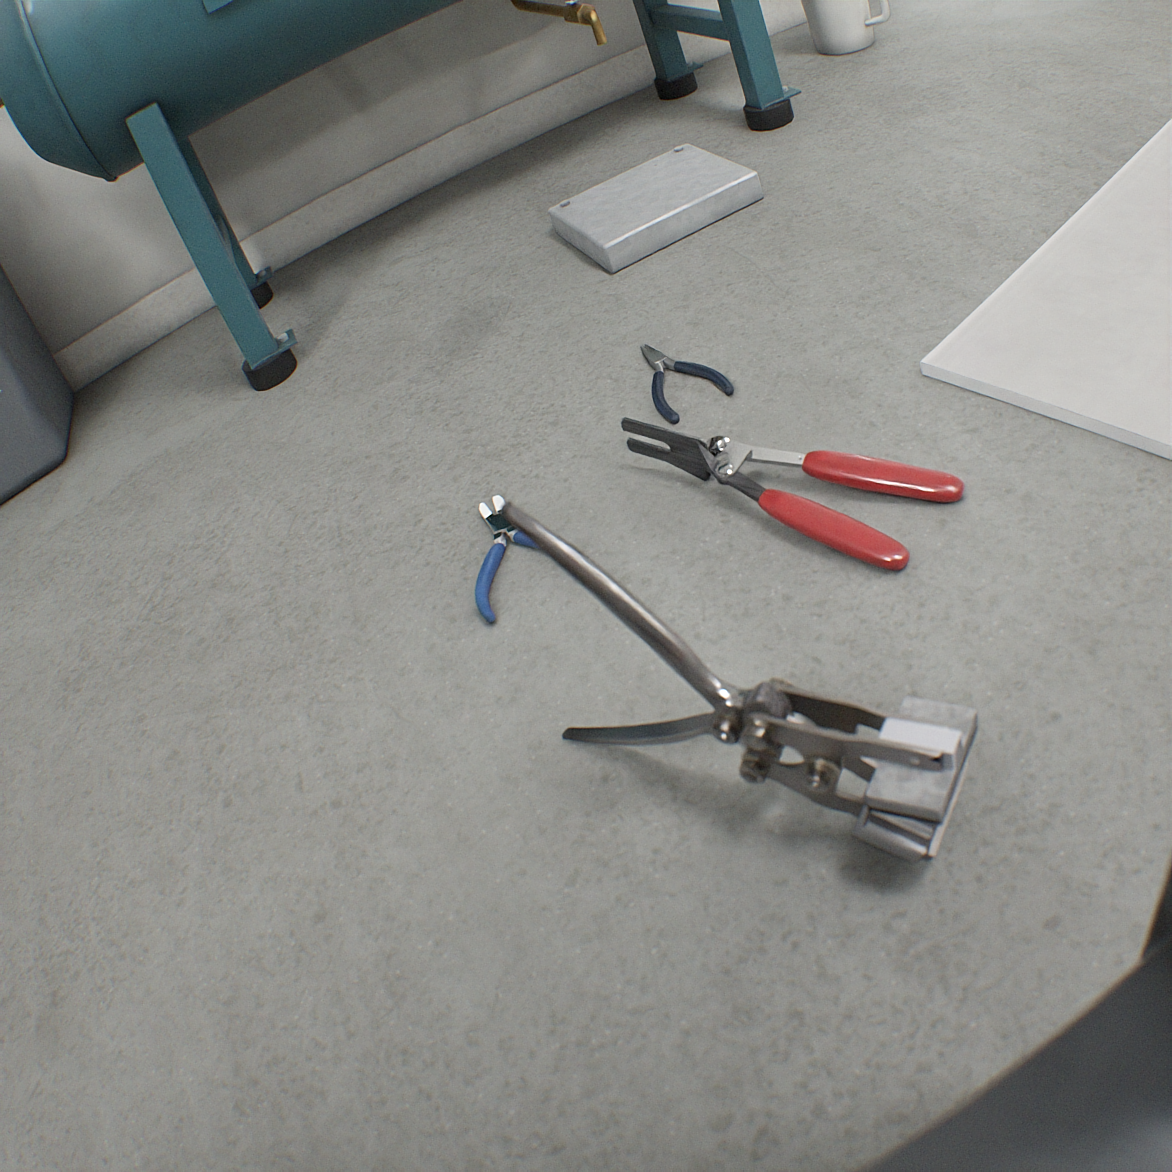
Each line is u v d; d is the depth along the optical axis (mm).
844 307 907
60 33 821
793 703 485
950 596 616
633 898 510
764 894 492
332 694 697
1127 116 1074
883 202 1049
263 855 590
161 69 906
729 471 726
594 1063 434
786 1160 370
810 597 650
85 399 1311
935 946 440
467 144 1496
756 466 769
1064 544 619
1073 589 589
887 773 446
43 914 578
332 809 610
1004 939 431
